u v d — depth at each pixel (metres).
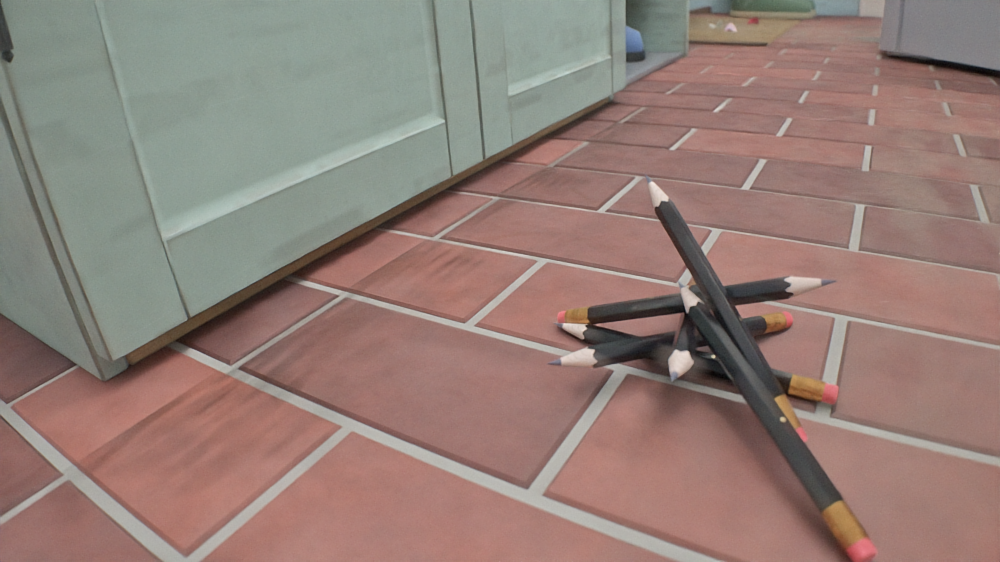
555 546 0.230
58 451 0.300
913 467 0.242
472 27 0.569
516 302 0.402
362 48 0.467
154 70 0.332
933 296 0.361
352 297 0.432
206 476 0.276
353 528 0.245
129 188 0.325
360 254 0.491
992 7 0.948
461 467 0.276
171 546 0.242
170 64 0.340
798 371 0.310
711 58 1.270
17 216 0.321
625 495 0.249
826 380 0.305
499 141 0.643
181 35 0.342
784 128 0.743
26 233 0.323
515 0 0.636
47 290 0.342
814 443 0.263
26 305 0.386
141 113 0.331
